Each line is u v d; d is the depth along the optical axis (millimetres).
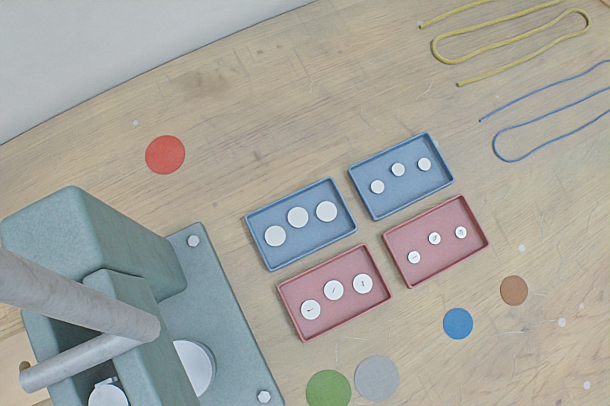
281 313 491
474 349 480
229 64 561
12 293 120
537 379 471
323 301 491
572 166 530
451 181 511
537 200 520
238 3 524
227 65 561
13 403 436
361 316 490
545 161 531
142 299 295
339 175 527
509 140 537
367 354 480
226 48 567
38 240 257
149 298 312
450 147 535
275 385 455
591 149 535
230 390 451
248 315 490
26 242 256
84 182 526
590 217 514
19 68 443
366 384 471
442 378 473
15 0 363
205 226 513
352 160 531
